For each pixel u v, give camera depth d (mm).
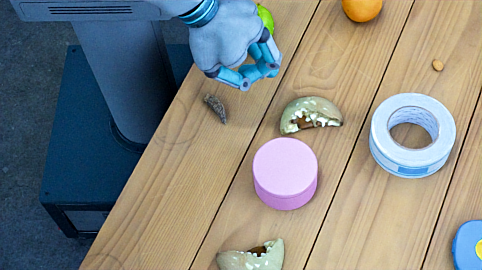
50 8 1266
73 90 1870
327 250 1089
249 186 1151
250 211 1129
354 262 1077
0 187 2085
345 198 1129
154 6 1250
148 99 1593
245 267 1056
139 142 1751
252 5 1019
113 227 1132
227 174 1164
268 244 1088
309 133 1191
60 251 1975
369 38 1277
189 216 1132
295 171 1095
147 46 1458
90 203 1719
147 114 1639
